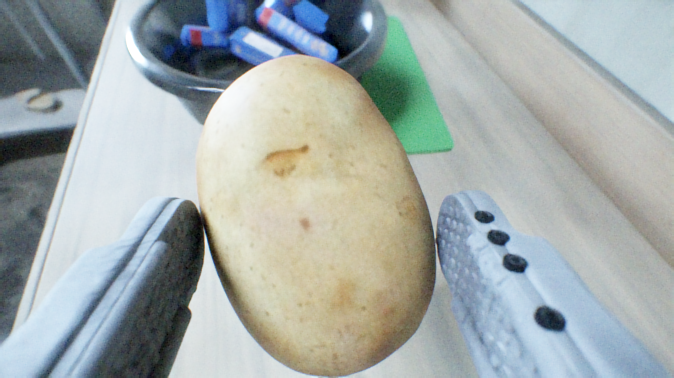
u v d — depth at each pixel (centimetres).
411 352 27.6
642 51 33.5
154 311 7.6
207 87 31.1
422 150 41.0
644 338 28.6
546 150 41.9
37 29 163.0
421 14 62.8
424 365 27.1
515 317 6.2
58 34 117.4
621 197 36.0
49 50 171.3
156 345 7.8
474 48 55.4
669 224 31.9
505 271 7.0
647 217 33.7
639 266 32.6
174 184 37.8
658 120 31.8
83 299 6.2
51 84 158.3
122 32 57.3
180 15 43.7
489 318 7.8
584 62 37.6
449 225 10.1
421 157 40.8
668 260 32.6
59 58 171.3
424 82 49.3
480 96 48.2
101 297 6.4
